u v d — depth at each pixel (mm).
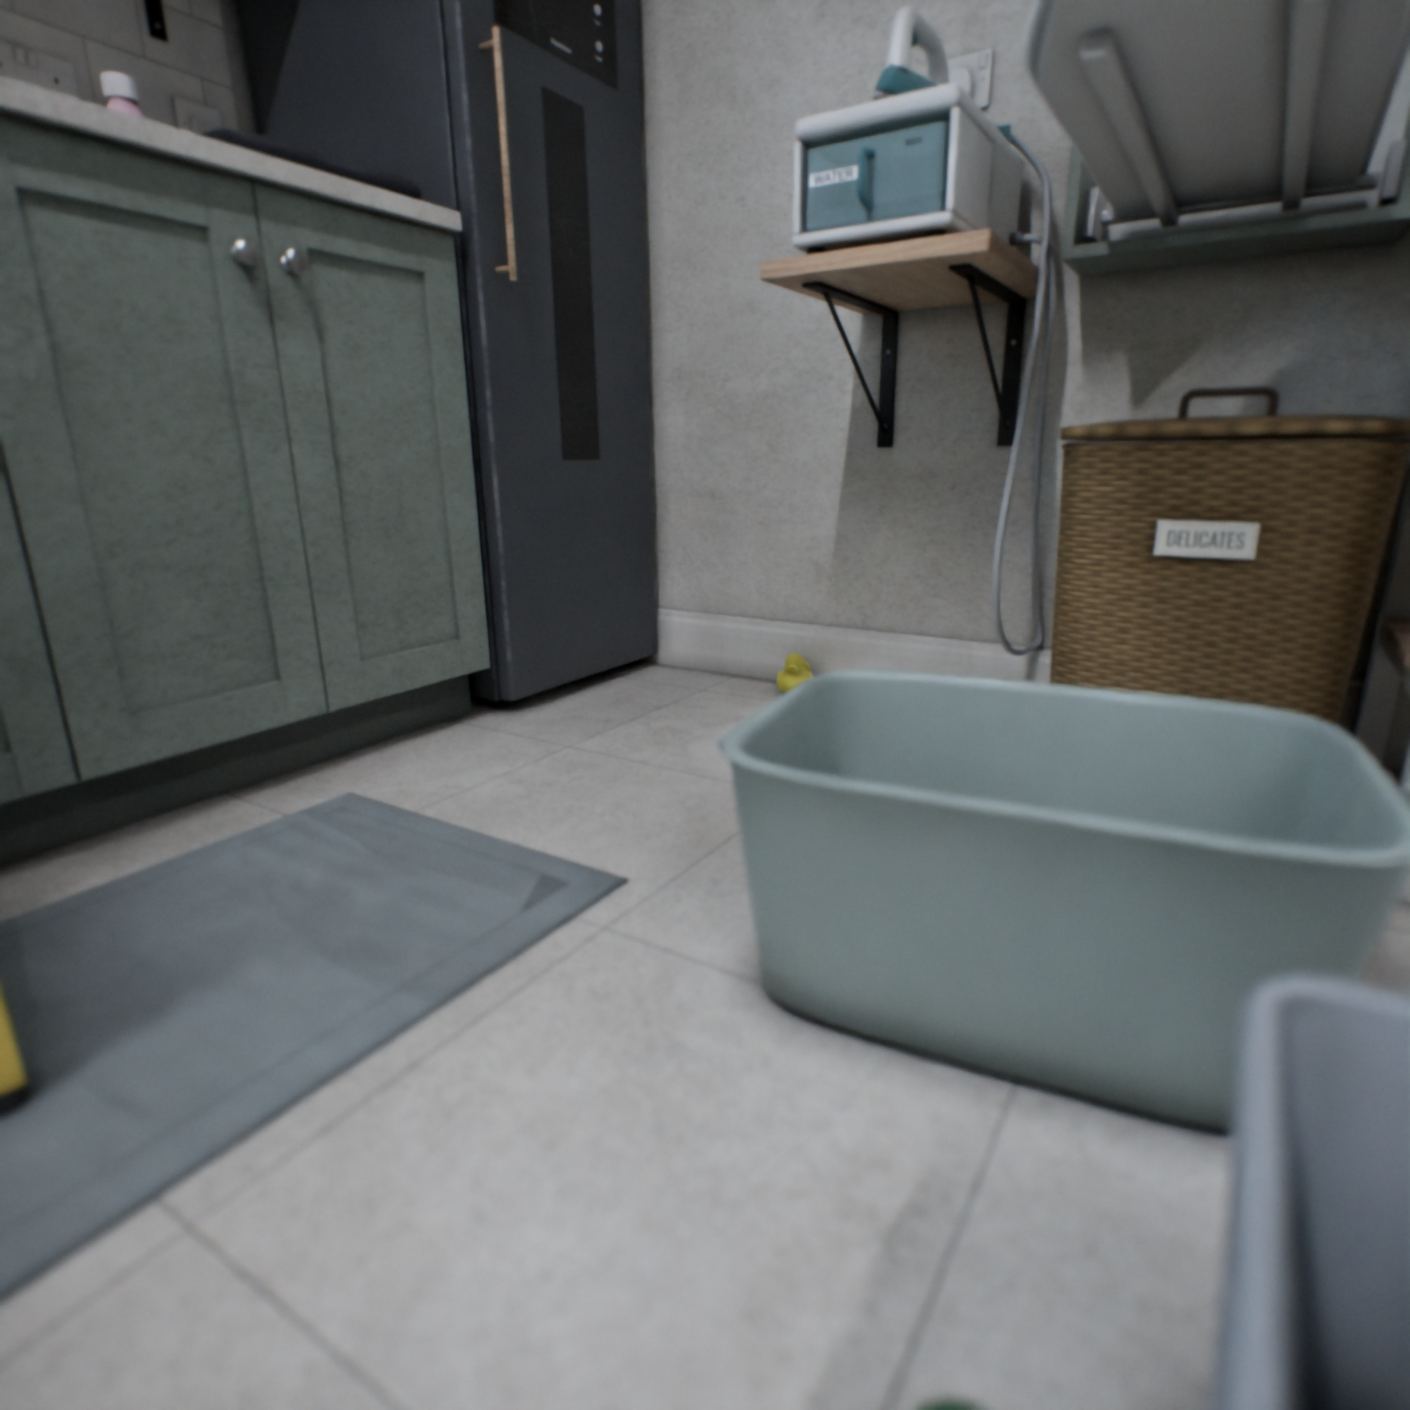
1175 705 886
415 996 820
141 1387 483
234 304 1181
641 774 1406
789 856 722
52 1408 472
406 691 1607
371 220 1336
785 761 883
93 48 1481
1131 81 857
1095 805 933
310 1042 756
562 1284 541
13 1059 670
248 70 1707
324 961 878
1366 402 1312
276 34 1612
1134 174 1144
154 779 1247
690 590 2065
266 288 1221
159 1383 485
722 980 852
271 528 1271
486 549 1659
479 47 1427
